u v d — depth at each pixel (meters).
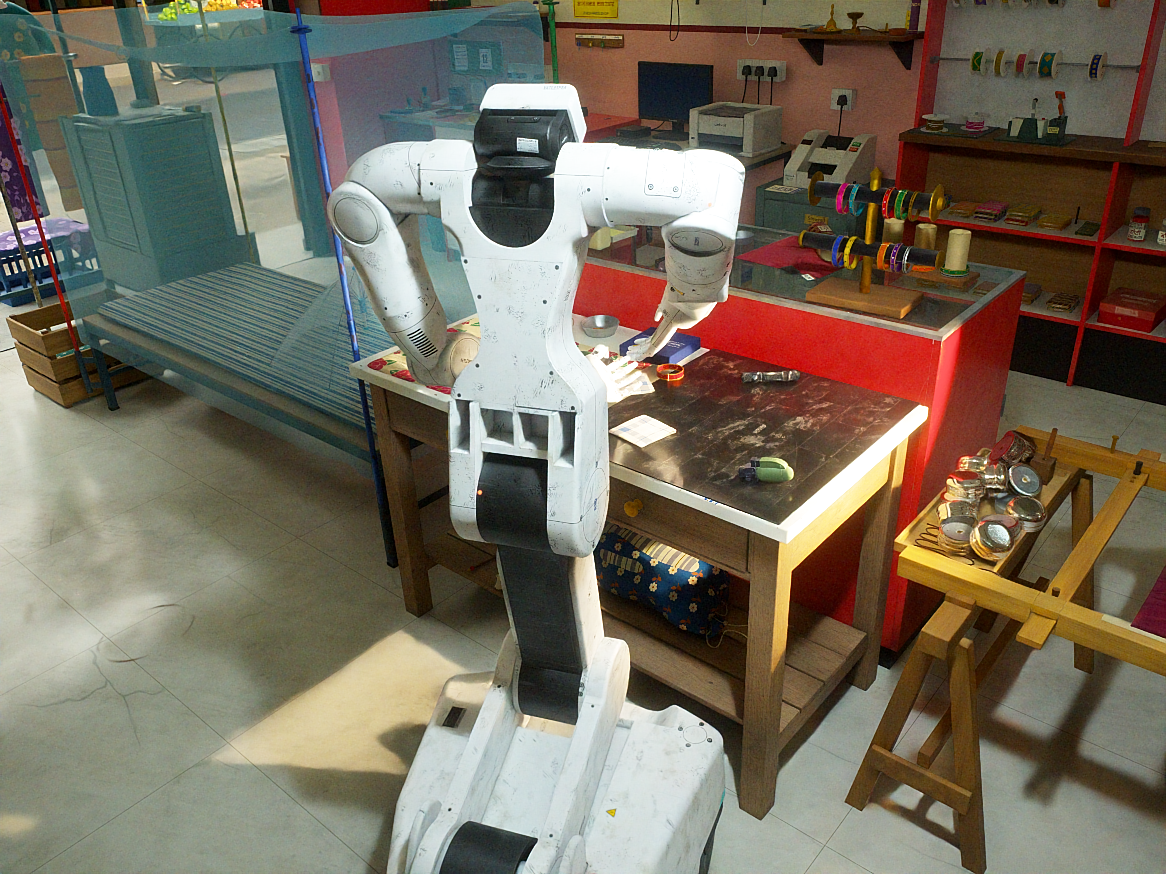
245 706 2.328
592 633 1.557
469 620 2.588
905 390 2.008
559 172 1.165
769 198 4.101
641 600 2.303
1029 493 1.940
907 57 3.880
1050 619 1.602
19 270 5.077
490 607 2.635
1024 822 1.939
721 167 1.162
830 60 4.144
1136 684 2.272
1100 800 1.979
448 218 1.231
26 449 3.604
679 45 4.603
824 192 2.041
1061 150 3.411
